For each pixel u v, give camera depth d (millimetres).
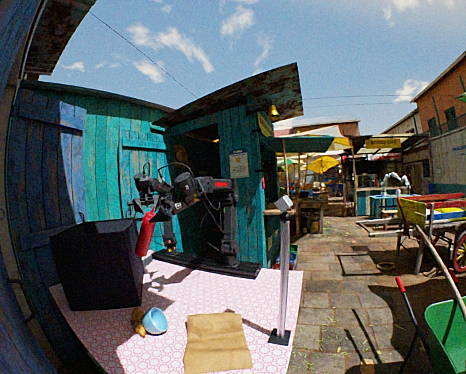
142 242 605
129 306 581
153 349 384
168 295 695
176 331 473
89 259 528
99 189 1559
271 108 1532
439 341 215
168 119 2166
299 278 752
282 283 399
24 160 650
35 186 735
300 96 2001
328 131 2599
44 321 606
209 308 603
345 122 11389
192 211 2771
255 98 1991
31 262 647
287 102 2162
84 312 493
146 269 960
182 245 2546
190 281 825
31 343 202
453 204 970
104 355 320
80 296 502
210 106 2034
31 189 706
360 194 4565
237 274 844
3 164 521
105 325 451
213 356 349
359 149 5497
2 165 515
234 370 319
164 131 2447
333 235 3366
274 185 2906
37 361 162
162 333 458
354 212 4922
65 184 973
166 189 612
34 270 655
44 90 930
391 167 5385
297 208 3705
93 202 1491
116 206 1739
